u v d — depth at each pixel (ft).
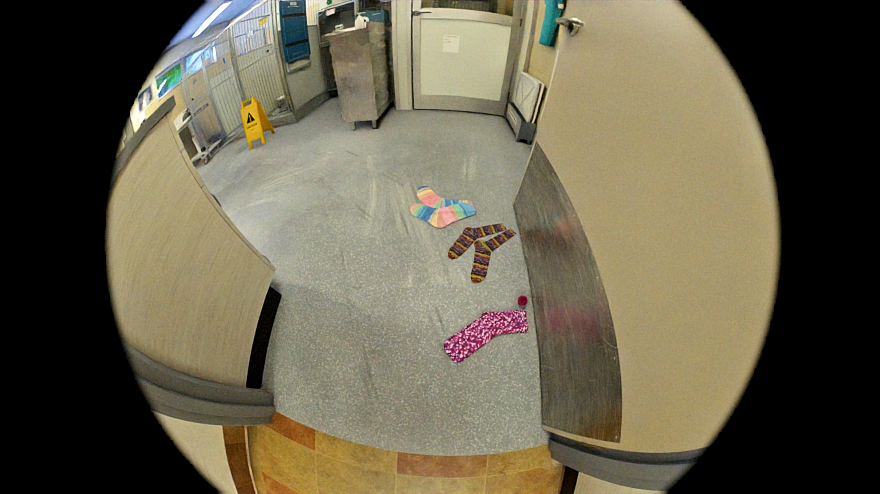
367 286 2.654
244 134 6.067
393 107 6.399
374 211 3.425
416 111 6.121
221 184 4.111
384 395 1.874
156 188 0.421
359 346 2.189
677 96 0.408
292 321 2.254
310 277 2.660
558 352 1.758
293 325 2.224
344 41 3.052
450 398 1.899
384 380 1.980
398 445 1.515
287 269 2.698
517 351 2.223
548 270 2.224
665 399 0.418
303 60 5.076
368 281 2.697
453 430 1.665
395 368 2.076
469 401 1.878
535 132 4.738
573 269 1.729
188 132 4.219
